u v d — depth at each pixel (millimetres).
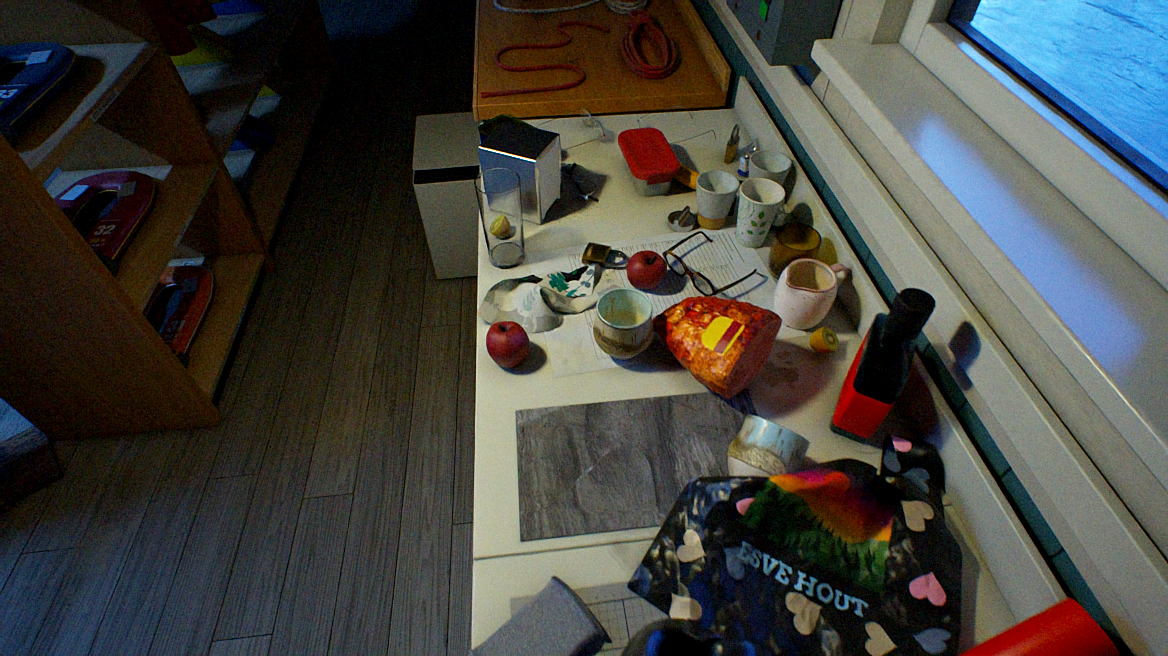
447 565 1641
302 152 2843
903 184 899
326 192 2791
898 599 704
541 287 978
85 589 1593
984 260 633
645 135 1286
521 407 891
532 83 1600
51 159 1347
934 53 867
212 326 2090
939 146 746
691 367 873
